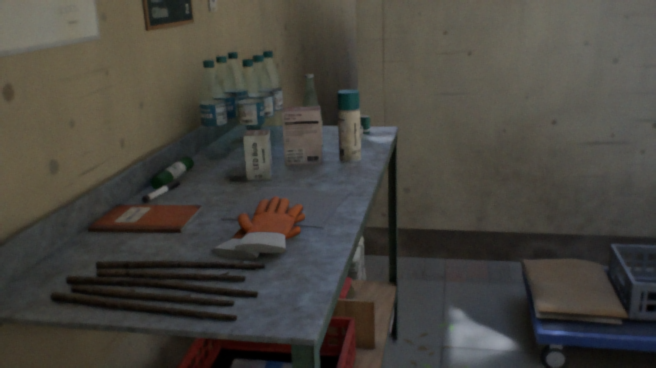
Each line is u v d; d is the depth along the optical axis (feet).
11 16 3.921
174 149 5.999
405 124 9.812
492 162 9.742
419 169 9.991
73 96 4.603
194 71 6.725
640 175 9.391
